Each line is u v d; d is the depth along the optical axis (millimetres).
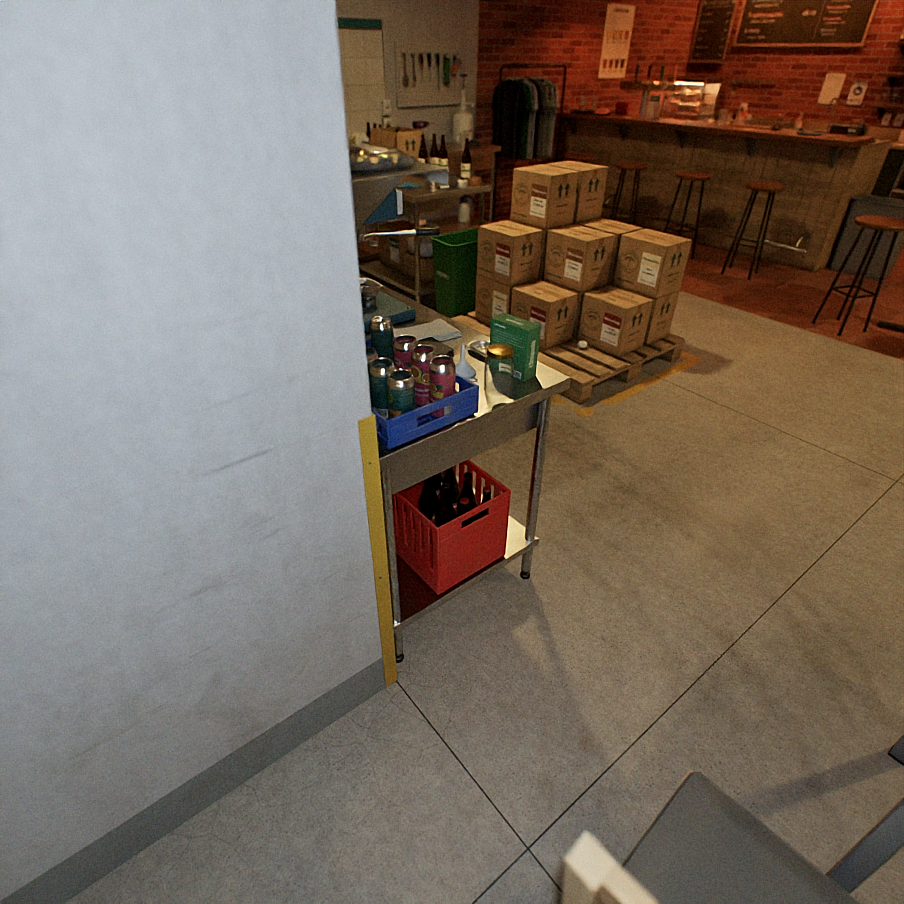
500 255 3525
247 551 1195
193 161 807
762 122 6653
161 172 790
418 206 3858
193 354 934
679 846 1047
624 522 2435
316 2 812
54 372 820
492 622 2004
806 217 5123
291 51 821
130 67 717
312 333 1053
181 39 736
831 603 2083
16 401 807
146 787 1331
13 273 739
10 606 936
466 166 4112
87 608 1025
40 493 884
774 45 6711
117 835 1345
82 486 920
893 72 6001
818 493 2605
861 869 1105
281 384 1062
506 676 1831
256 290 950
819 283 4994
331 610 1456
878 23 5957
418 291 4184
